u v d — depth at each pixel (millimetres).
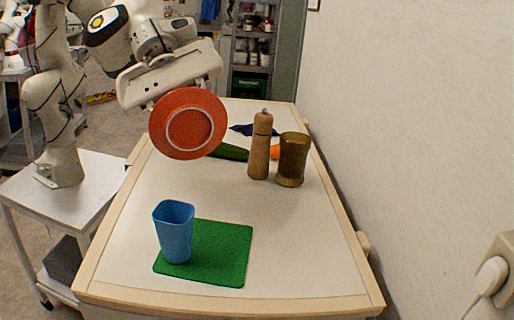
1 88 2137
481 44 392
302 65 1722
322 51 1327
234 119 1213
